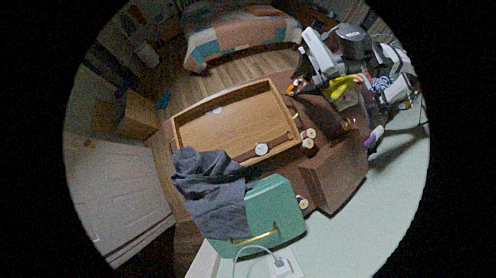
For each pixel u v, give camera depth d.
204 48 0.872
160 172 1.109
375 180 0.179
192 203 0.227
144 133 1.046
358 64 0.103
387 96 0.148
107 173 0.382
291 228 0.184
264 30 0.876
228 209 0.189
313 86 0.185
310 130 0.257
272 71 1.287
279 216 0.189
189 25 0.753
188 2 0.741
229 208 0.189
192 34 0.699
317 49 0.107
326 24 0.873
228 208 0.189
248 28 0.806
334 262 0.074
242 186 0.228
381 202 0.101
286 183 0.198
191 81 1.268
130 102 0.695
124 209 0.418
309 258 0.126
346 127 0.302
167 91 1.255
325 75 0.151
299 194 0.276
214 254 0.225
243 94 0.307
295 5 1.139
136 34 0.711
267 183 0.224
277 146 0.287
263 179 0.270
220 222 0.185
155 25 0.875
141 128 0.921
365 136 0.299
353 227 0.123
